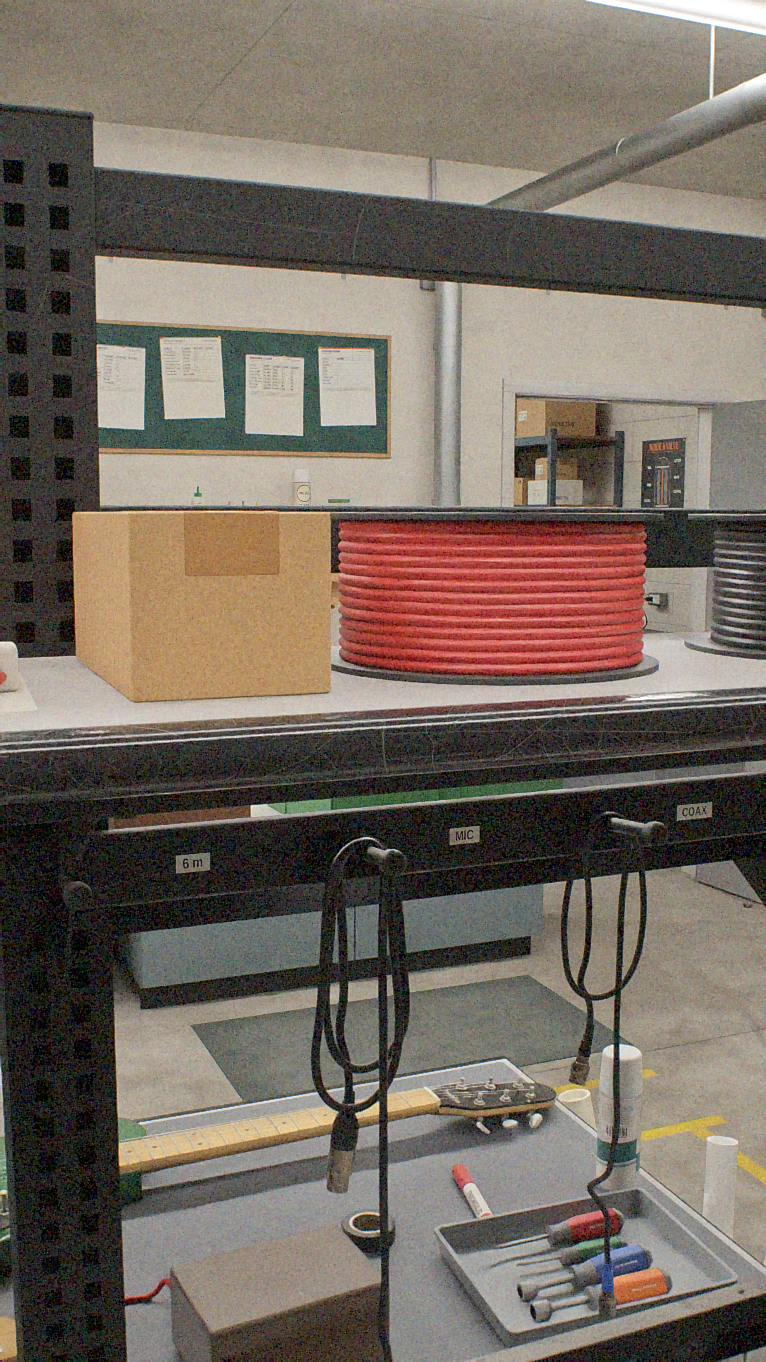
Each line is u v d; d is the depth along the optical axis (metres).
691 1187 3.058
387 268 0.879
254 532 0.624
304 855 0.887
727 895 5.437
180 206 0.819
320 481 4.754
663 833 0.900
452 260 0.895
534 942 4.842
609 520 0.685
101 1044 0.861
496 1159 1.625
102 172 0.798
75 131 0.781
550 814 0.958
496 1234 1.435
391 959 0.893
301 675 0.642
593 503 7.194
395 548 0.700
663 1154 3.221
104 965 0.855
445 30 3.469
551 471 6.731
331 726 0.572
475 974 4.503
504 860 0.948
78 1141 0.863
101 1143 0.869
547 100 4.065
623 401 5.252
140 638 0.611
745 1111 3.453
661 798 0.995
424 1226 1.469
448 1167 1.605
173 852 0.851
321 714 0.583
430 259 0.888
